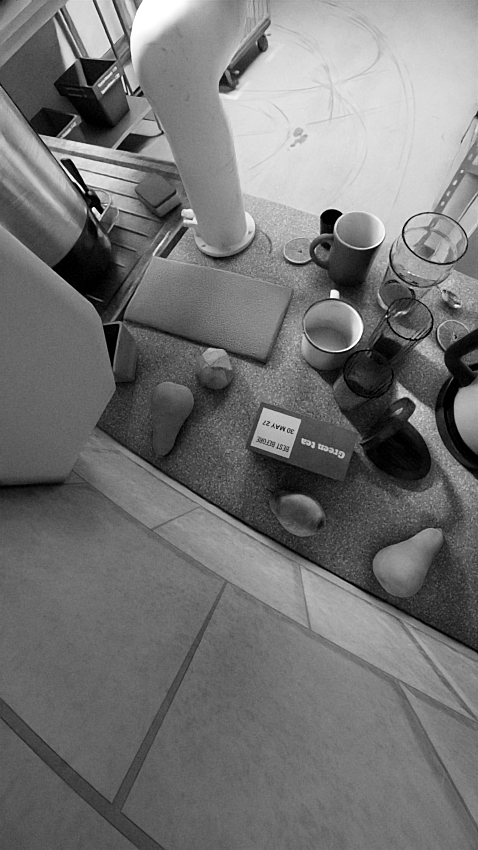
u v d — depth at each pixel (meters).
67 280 0.475
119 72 1.434
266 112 1.767
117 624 0.108
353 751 0.100
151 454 0.445
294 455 0.345
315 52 1.854
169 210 0.543
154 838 0.052
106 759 0.062
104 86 1.412
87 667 0.083
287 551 0.386
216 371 0.415
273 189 1.610
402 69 1.713
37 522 0.139
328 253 0.474
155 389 0.400
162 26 0.204
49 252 0.413
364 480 0.399
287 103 1.763
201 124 0.285
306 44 1.888
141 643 0.105
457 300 0.424
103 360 0.173
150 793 0.059
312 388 0.433
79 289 0.507
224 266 0.494
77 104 1.541
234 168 0.364
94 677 0.081
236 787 0.070
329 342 0.440
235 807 0.065
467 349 0.301
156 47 0.214
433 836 0.078
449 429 0.380
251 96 1.824
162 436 0.409
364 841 0.069
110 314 0.507
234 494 0.418
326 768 0.088
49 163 0.358
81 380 0.163
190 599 0.153
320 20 1.939
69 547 0.137
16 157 0.307
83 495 0.201
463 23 1.750
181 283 0.487
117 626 0.107
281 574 0.267
